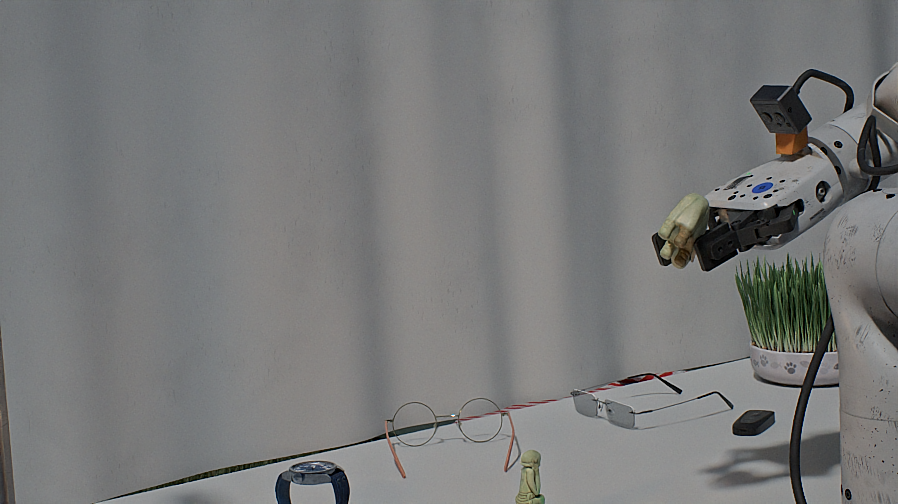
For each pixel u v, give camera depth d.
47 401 2.187
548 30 2.509
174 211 2.264
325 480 2.078
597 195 2.596
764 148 2.747
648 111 2.625
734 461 2.253
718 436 2.359
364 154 2.396
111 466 2.234
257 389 2.342
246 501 2.198
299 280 2.351
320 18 2.337
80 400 2.202
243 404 2.337
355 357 2.404
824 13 2.776
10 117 2.136
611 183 2.613
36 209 2.158
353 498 2.188
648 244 2.651
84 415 2.207
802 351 2.564
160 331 2.266
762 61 2.732
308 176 2.344
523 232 2.532
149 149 2.238
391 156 2.421
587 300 2.591
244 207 2.306
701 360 2.706
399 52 2.407
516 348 2.548
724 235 1.981
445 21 2.436
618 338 2.647
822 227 2.817
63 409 2.194
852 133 2.067
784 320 2.547
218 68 2.272
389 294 2.440
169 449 2.285
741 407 2.484
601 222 2.605
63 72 2.163
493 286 2.516
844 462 1.605
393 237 2.435
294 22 2.315
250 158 2.302
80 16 2.174
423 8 2.413
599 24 2.574
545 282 2.548
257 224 2.315
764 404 2.493
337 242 2.375
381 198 2.420
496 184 2.508
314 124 2.343
